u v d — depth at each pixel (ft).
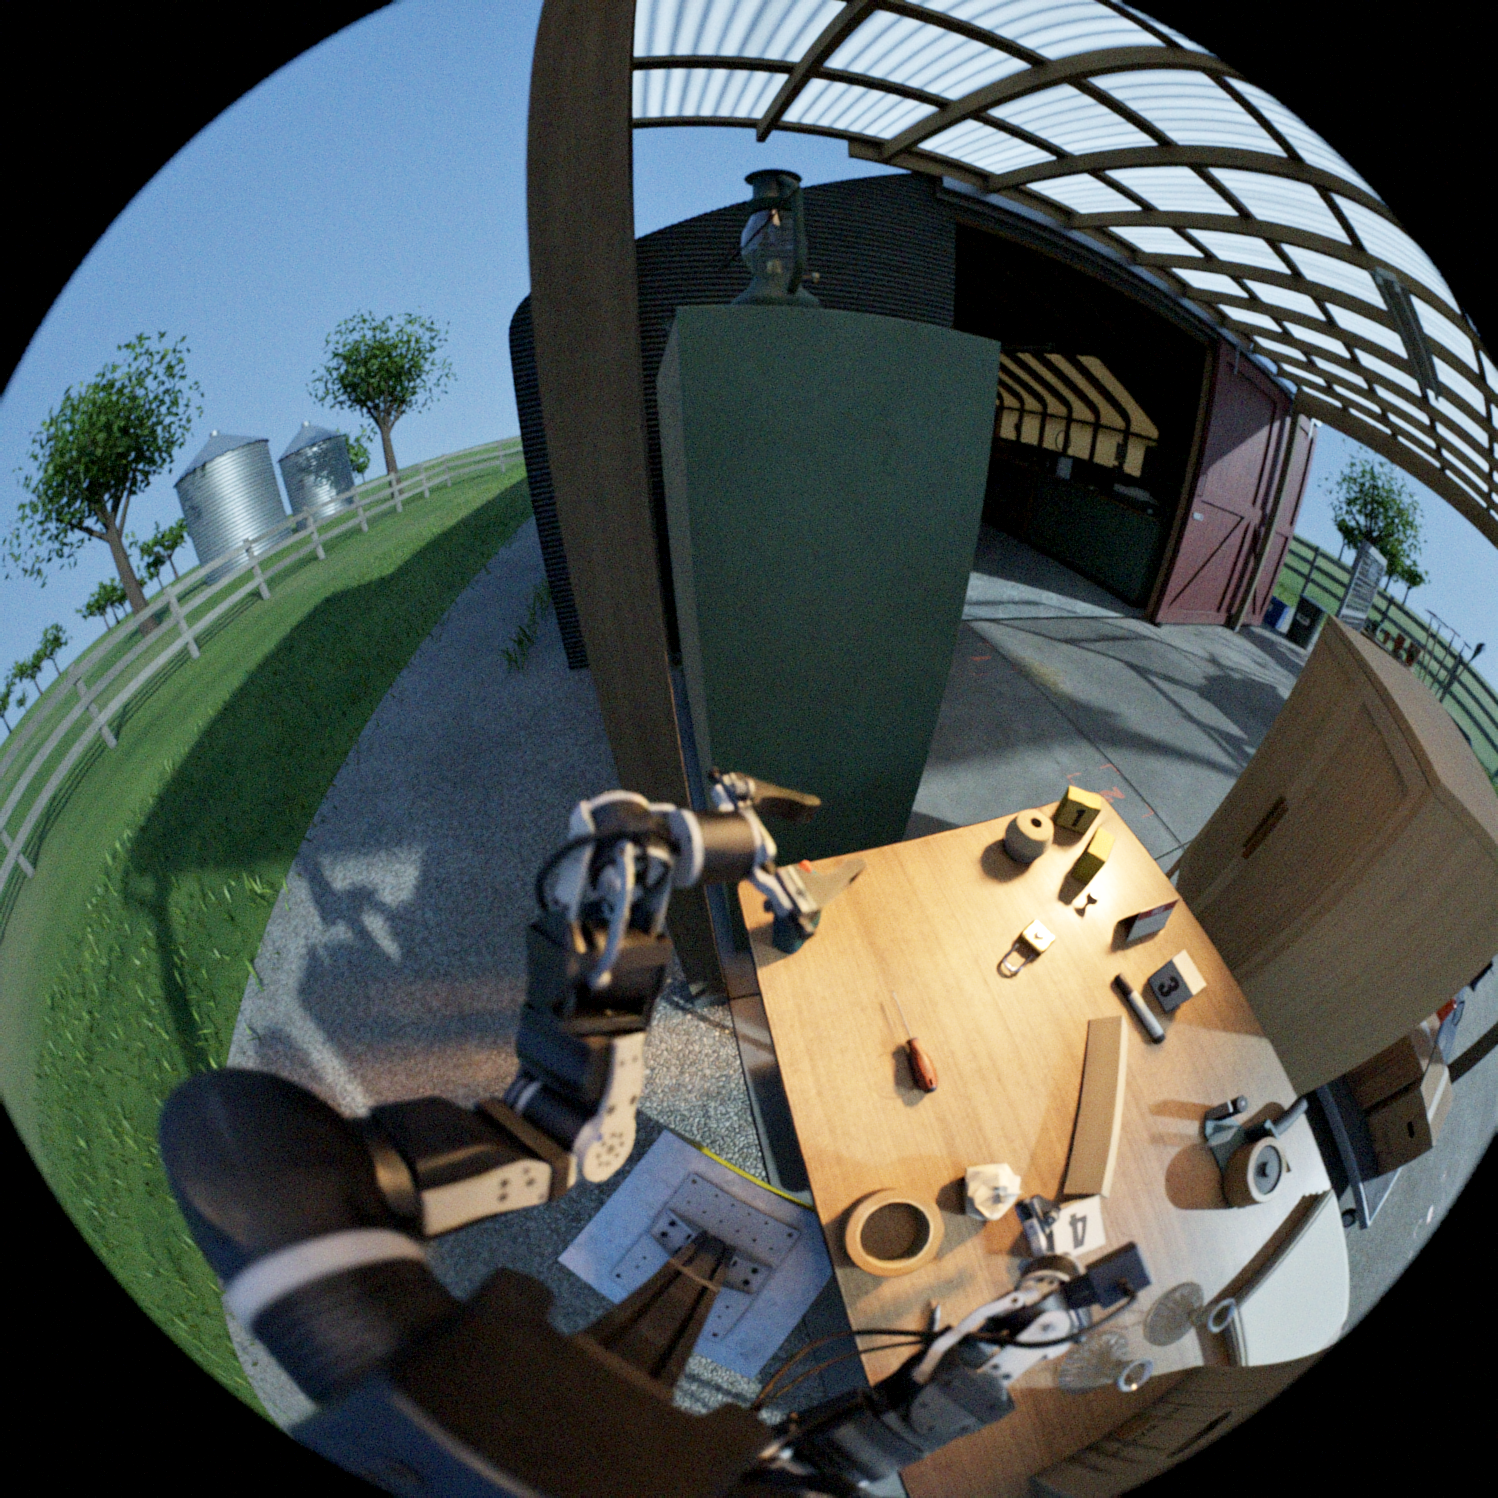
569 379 1.063
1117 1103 1.225
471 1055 3.479
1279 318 2.713
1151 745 6.727
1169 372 8.839
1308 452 7.075
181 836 5.085
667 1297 0.672
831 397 1.646
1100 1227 0.849
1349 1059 0.981
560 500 1.302
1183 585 10.113
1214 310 4.609
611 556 1.465
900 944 2.052
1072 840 2.439
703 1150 2.719
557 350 0.994
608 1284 1.324
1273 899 1.848
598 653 1.684
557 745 6.996
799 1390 1.302
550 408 1.106
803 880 1.131
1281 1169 0.635
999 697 7.791
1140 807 5.669
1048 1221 0.754
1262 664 9.585
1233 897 2.453
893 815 3.551
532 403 5.549
